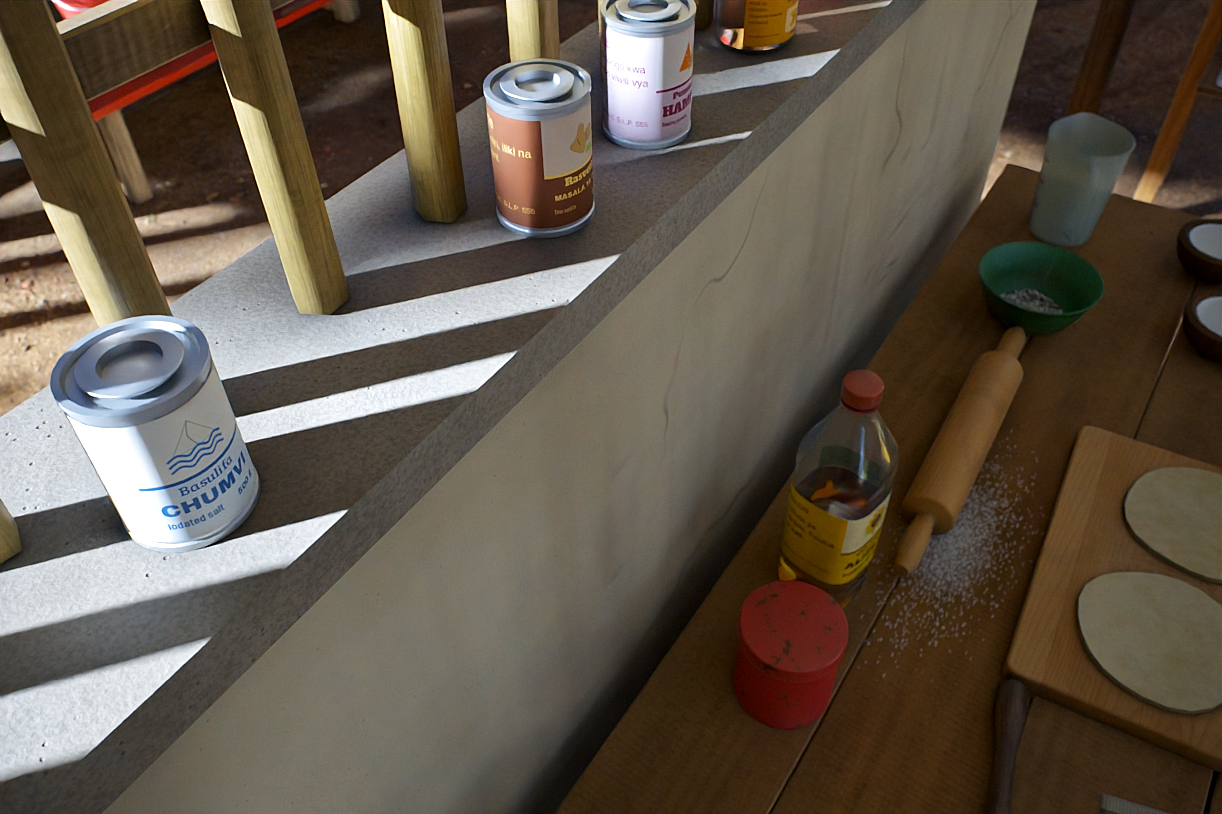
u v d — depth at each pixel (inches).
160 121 134.37
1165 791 34.58
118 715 15.66
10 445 19.76
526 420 24.76
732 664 38.32
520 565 27.62
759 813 34.27
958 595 40.40
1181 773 35.02
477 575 25.67
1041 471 44.98
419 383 20.87
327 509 18.52
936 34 42.85
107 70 17.26
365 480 19.01
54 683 16.06
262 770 20.77
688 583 42.38
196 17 18.32
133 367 16.49
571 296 22.84
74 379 16.30
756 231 33.39
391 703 24.37
